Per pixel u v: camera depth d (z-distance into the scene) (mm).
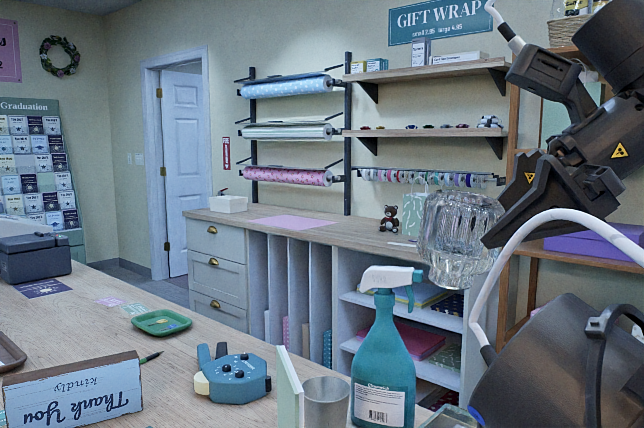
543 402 151
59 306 1328
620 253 1715
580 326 159
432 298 2231
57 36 4456
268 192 3447
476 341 1988
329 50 2919
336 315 2368
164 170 4626
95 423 777
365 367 746
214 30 3649
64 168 4494
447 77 2410
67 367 760
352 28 2784
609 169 300
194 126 4802
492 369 162
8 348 1024
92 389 767
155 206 4607
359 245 2166
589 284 2091
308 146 3130
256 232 2804
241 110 3542
